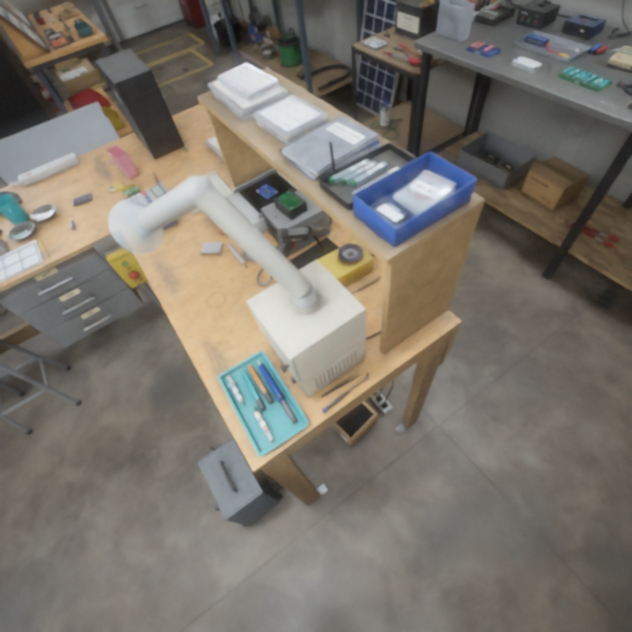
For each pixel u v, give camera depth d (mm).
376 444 1674
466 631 1286
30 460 1818
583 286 2017
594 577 1327
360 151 808
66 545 1585
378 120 2926
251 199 1289
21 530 1640
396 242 645
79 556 1556
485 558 1395
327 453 1676
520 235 2273
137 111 1464
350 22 3162
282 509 1568
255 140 909
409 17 2315
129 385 1993
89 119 2819
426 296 861
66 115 2732
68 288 1444
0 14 2313
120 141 1750
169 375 1999
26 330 2050
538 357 1818
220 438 1772
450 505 1506
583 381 1727
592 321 1893
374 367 947
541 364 1796
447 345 1094
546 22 1803
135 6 4806
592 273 2057
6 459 1836
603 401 1666
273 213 1155
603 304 1933
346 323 760
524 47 1713
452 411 1718
